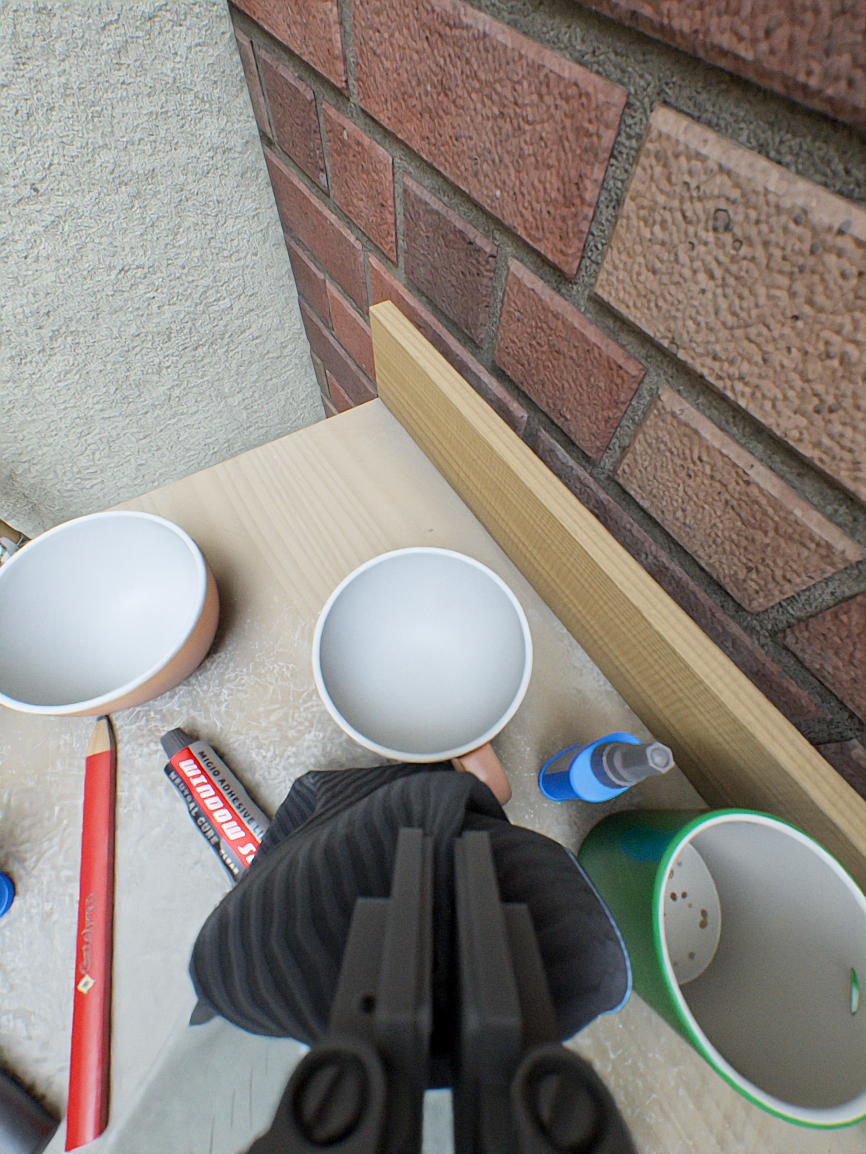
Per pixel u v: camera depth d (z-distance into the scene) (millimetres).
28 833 233
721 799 238
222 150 441
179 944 214
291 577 306
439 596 273
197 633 225
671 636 212
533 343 250
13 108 356
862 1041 145
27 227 409
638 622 225
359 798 198
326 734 260
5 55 337
